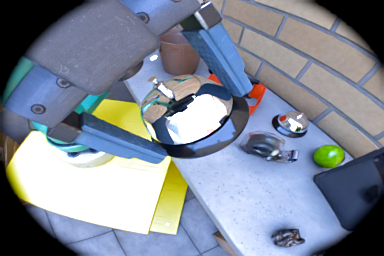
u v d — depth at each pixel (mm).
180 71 457
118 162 389
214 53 78
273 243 228
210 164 308
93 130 74
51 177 346
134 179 367
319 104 371
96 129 75
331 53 294
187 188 907
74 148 305
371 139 301
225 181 289
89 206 319
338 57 287
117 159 394
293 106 435
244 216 253
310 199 278
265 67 455
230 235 234
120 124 462
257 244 227
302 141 363
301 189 290
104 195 337
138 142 96
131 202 335
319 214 261
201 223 796
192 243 731
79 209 312
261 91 405
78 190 337
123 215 316
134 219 314
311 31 303
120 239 709
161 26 53
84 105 384
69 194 328
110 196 338
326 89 341
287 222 251
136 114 490
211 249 720
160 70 488
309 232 240
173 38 455
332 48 287
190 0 51
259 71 482
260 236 235
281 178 301
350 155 355
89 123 73
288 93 431
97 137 76
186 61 424
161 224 764
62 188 334
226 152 327
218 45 76
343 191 242
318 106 375
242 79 98
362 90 280
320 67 329
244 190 282
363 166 207
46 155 379
